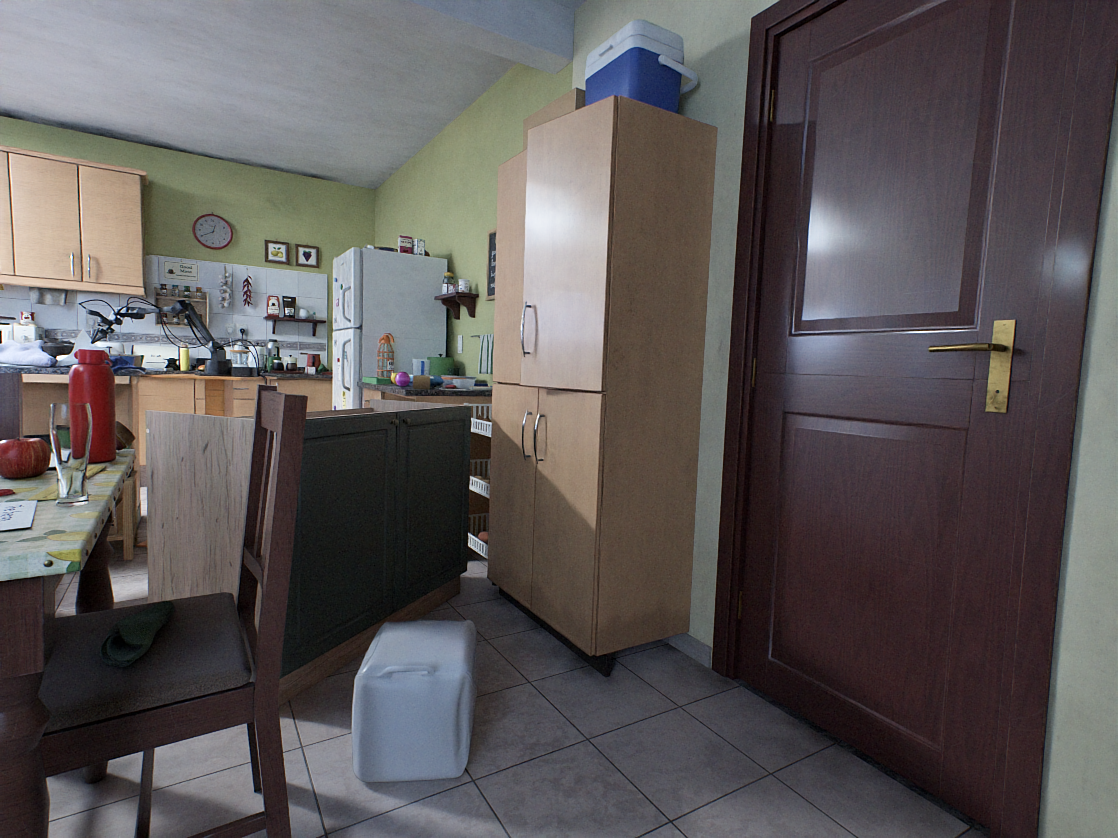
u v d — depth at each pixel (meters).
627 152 1.819
